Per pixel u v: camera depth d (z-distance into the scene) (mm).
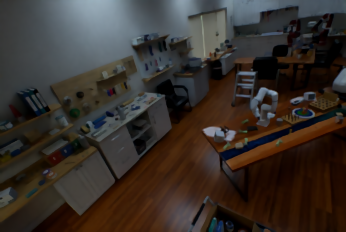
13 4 1831
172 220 2120
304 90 4258
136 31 3189
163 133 3477
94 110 2782
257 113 1925
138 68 3380
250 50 7036
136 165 3048
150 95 3372
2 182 2006
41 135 2130
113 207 2416
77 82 2475
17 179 2064
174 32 4091
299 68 5373
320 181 2213
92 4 2479
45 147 2304
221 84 5500
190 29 4761
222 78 5936
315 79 4657
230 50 6463
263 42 6624
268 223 1908
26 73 2014
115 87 2871
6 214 1666
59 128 2282
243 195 2193
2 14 1779
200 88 4486
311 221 1853
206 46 5690
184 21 4337
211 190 2375
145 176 2796
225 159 1826
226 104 4344
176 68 4402
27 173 2143
